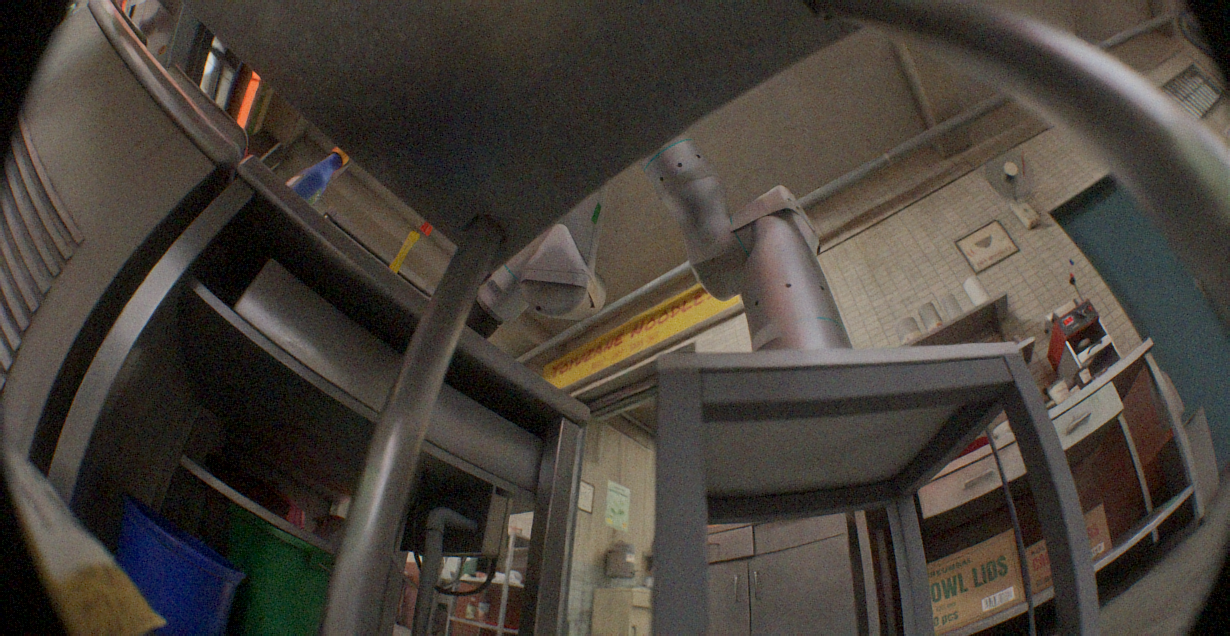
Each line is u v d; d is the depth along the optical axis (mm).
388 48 282
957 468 1090
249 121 2089
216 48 1104
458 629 3023
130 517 135
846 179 2643
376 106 324
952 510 1060
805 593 1285
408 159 370
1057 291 1447
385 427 252
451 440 473
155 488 326
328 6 237
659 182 675
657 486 241
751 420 297
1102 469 870
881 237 2609
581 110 338
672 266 3840
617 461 4628
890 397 274
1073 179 1523
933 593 971
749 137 2881
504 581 2568
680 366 303
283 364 331
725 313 3215
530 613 407
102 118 118
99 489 123
